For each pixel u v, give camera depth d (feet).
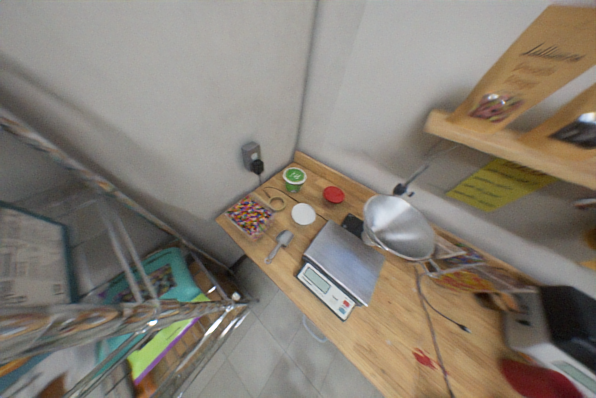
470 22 1.033
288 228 2.138
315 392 2.874
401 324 1.489
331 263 1.628
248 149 1.810
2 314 0.205
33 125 0.691
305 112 2.414
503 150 0.943
